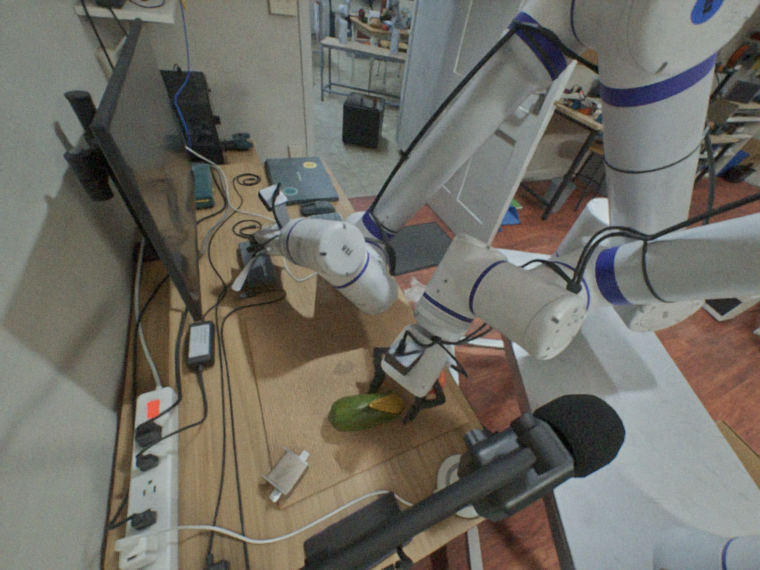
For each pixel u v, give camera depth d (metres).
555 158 3.093
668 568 0.524
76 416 0.463
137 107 0.439
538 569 1.069
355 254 0.559
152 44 1.427
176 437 0.534
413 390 0.547
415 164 0.595
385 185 0.615
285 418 0.583
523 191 2.995
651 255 0.382
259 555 0.453
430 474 0.556
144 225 0.389
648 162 0.453
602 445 0.223
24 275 0.426
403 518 0.170
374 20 3.722
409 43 2.587
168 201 0.492
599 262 0.440
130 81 0.434
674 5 0.301
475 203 2.085
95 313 0.576
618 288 0.419
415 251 2.137
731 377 1.774
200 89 1.234
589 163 3.249
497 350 1.674
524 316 0.402
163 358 0.632
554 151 3.016
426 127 0.537
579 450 0.221
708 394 1.670
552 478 0.206
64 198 0.562
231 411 0.578
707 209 0.557
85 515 0.435
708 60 0.359
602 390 0.780
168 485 0.467
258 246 0.690
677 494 0.636
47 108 0.574
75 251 0.558
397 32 3.442
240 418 0.576
